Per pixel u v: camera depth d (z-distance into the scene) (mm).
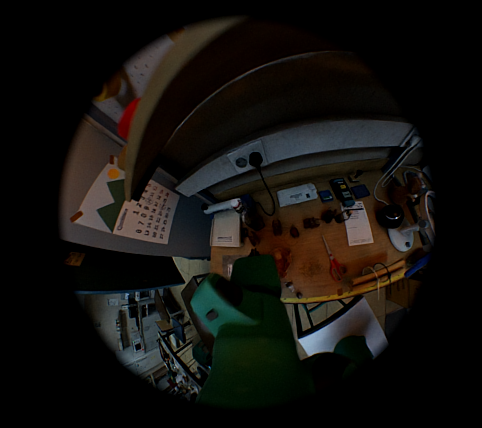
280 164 379
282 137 177
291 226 385
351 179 284
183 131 214
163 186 369
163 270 380
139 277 226
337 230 282
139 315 811
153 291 1537
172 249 375
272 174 444
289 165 379
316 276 263
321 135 149
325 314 535
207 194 525
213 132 241
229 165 266
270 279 118
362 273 162
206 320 59
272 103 160
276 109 174
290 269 321
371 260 163
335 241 273
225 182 502
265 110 181
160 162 254
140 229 244
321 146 176
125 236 181
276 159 243
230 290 71
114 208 150
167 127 103
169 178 415
